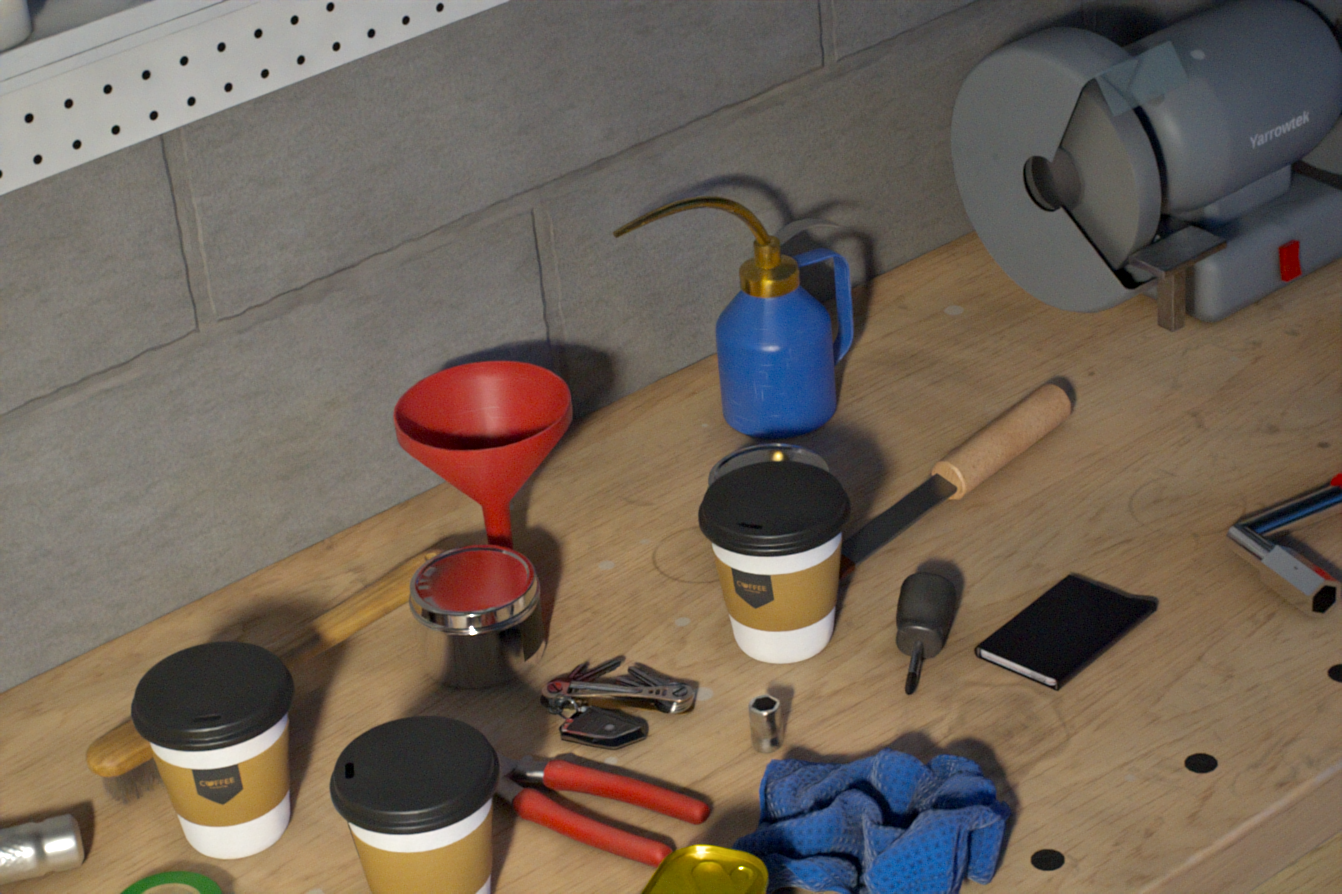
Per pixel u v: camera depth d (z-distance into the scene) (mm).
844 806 1614
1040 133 2020
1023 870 1620
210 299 1848
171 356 1845
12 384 1780
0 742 1803
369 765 1581
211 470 1895
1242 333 2093
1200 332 2100
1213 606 1815
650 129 2026
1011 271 2101
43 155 1710
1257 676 1751
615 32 1977
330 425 1943
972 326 2135
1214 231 2108
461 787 1559
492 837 1684
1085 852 1628
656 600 1872
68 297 1783
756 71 2069
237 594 1920
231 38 1762
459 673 1802
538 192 1984
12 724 1818
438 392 1901
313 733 1783
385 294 1933
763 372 1997
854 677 1785
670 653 1822
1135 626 1798
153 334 1831
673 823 1681
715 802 1694
